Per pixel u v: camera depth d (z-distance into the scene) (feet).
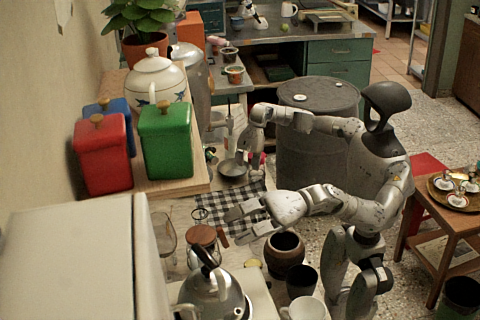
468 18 11.984
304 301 3.844
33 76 1.730
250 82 7.312
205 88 4.566
